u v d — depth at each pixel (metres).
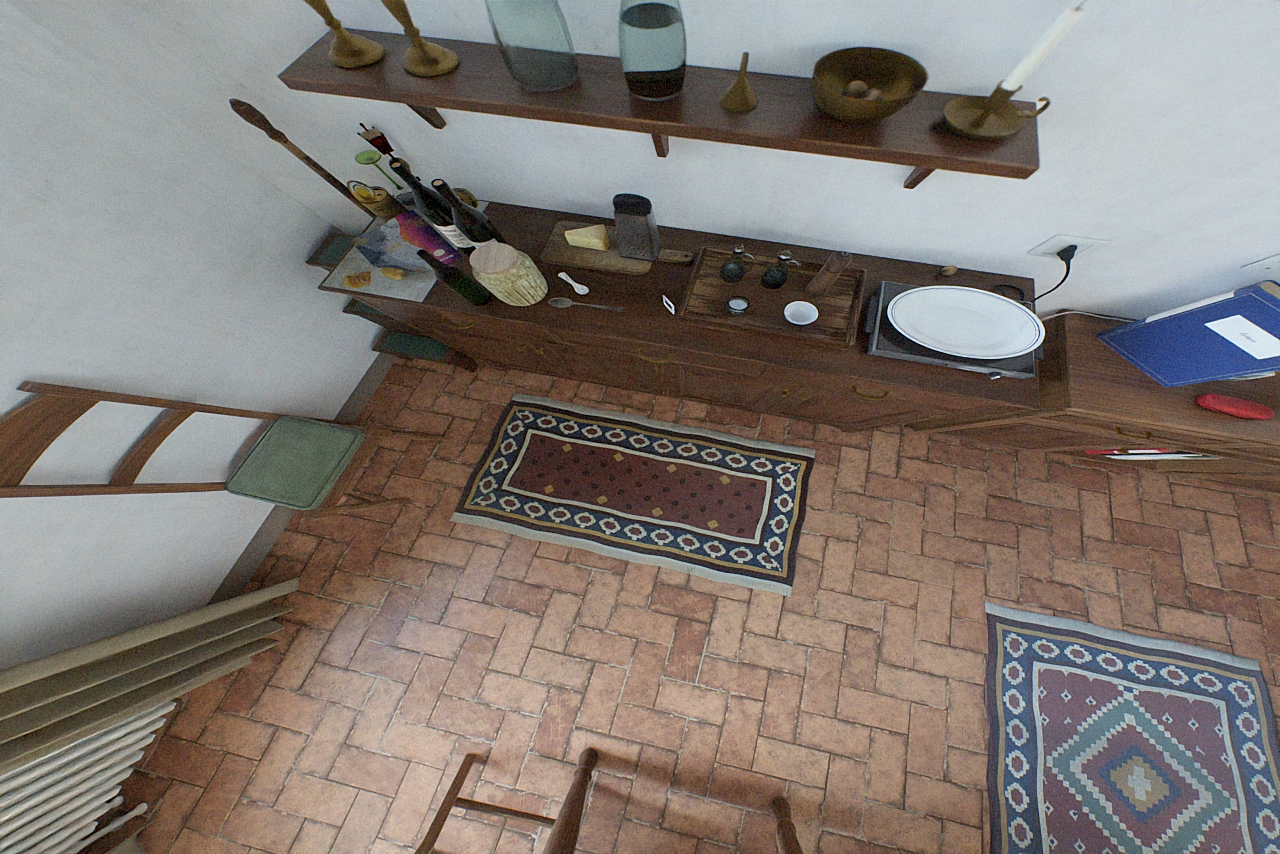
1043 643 1.406
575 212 1.050
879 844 1.211
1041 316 1.123
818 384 1.024
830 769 1.280
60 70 0.802
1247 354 0.806
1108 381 0.974
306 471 1.236
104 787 1.135
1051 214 0.757
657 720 1.333
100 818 1.247
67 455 0.968
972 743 1.303
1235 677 1.363
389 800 1.259
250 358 1.286
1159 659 1.385
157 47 0.766
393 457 1.692
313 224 1.347
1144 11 0.447
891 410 1.161
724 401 1.544
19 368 0.862
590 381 1.675
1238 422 0.930
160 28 0.721
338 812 1.249
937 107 0.558
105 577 1.104
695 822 1.233
